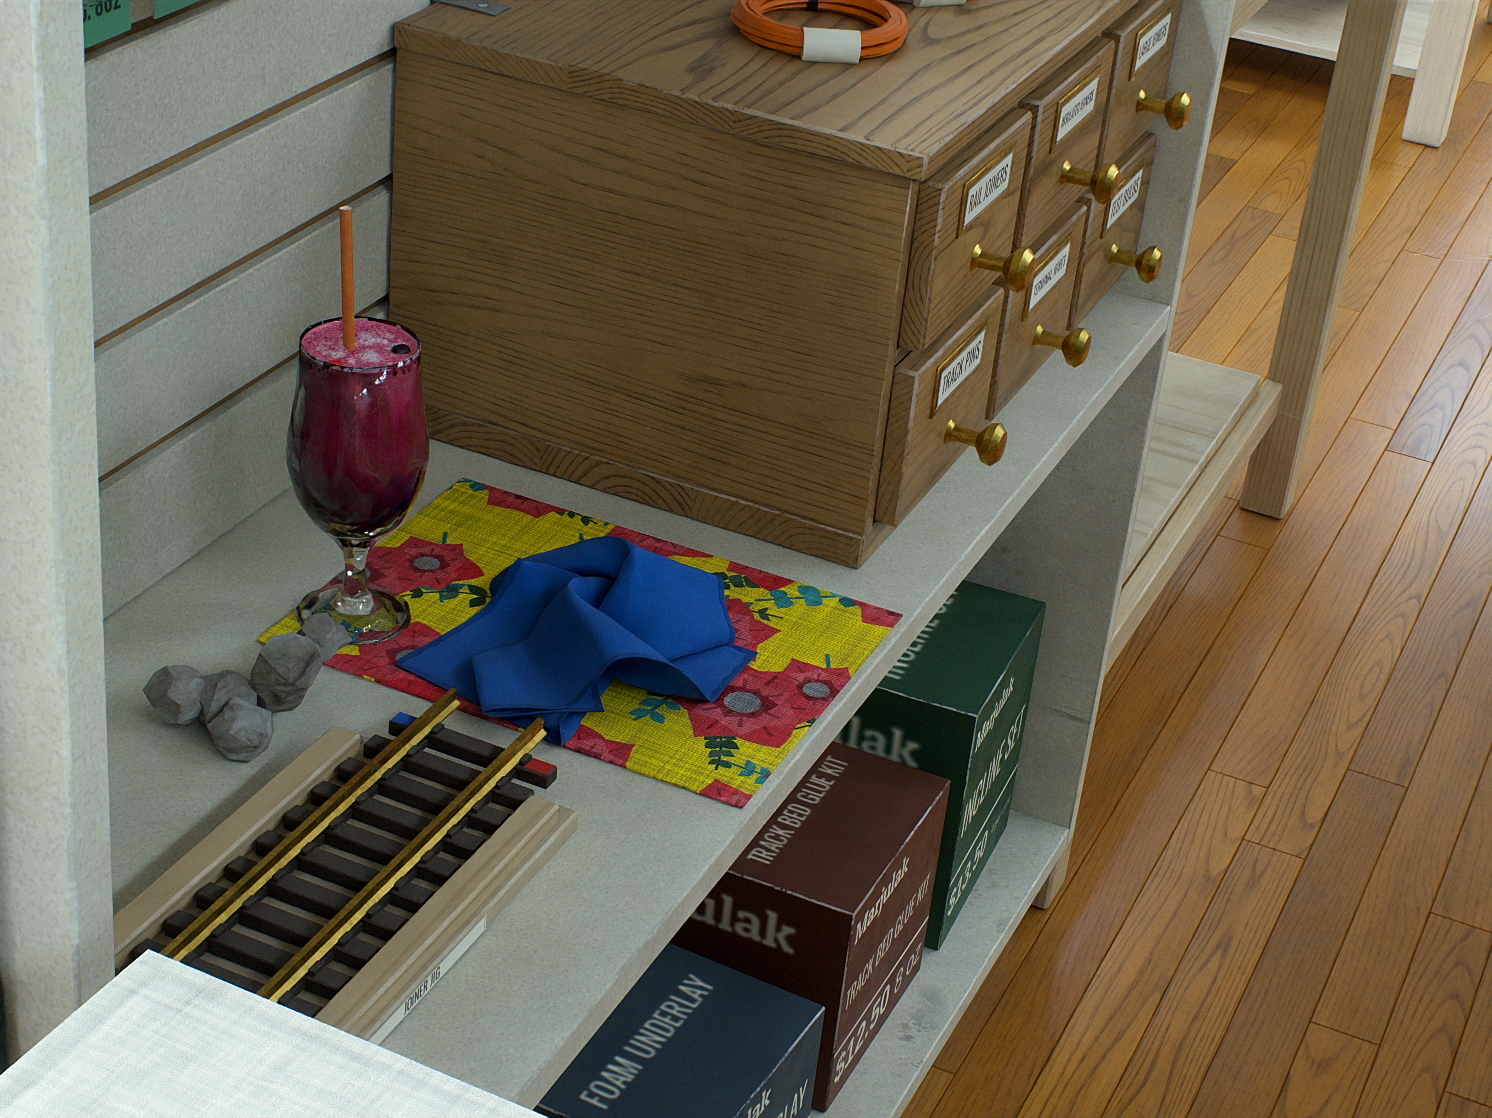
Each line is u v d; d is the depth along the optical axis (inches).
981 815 76.17
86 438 25.16
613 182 56.09
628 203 56.15
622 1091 61.35
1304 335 107.18
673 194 55.59
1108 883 87.16
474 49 55.94
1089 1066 78.87
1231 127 154.71
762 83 55.31
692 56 56.39
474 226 58.09
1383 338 129.42
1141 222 71.60
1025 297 62.16
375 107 57.12
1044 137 59.55
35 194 23.47
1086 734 79.79
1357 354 127.39
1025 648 75.70
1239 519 111.00
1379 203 145.96
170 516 54.14
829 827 68.77
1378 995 83.29
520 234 57.67
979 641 74.79
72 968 27.90
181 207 51.21
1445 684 100.66
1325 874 88.83
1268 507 111.20
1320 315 106.52
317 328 51.33
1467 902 88.21
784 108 54.09
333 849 46.26
